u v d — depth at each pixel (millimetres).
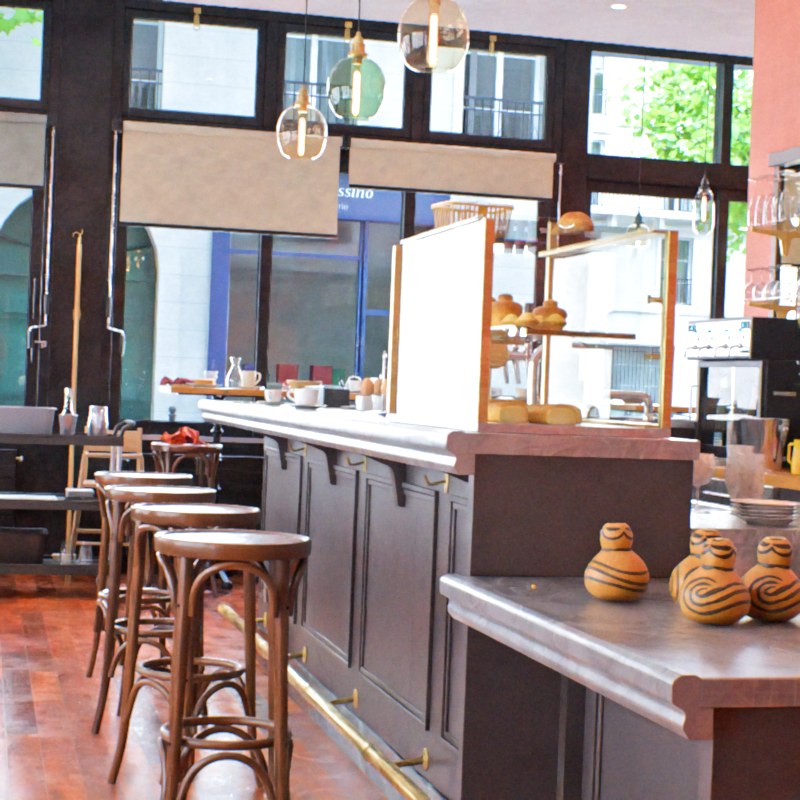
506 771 3333
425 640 4433
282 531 6580
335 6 9265
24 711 5735
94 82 9842
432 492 4374
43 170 9716
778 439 6570
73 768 4927
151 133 9876
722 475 6555
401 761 4362
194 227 9927
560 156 10447
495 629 2958
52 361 9807
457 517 4180
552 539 3313
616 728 3203
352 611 5290
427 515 4461
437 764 4273
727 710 2198
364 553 5137
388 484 4878
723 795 2199
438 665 4300
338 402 6515
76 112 9819
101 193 9862
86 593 8951
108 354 9896
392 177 10231
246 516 4672
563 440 3310
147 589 6493
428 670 4359
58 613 8150
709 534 2871
